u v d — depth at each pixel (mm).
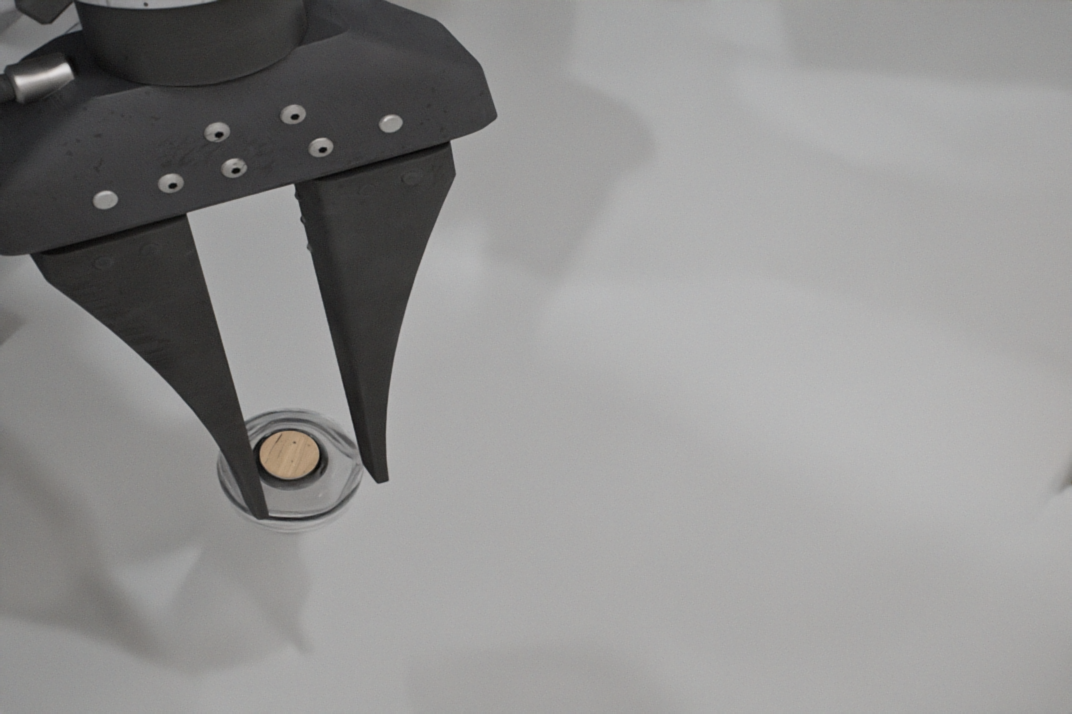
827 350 990
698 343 987
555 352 981
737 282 1003
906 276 1010
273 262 992
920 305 1004
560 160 1026
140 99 623
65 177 630
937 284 1009
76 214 639
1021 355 995
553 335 985
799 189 1027
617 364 980
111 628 910
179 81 620
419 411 963
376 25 643
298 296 985
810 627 930
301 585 924
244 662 907
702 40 1062
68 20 1043
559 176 1022
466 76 656
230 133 639
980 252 1018
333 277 697
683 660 920
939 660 927
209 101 630
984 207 1029
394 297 707
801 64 1059
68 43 640
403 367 973
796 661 923
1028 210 1030
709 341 988
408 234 692
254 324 977
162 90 624
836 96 1052
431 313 986
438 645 916
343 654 911
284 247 996
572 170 1024
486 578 930
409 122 657
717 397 976
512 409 967
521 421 964
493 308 989
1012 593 943
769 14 1071
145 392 959
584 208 1015
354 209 678
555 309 991
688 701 912
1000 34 1074
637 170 1026
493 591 928
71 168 629
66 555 923
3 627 907
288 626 915
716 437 967
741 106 1046
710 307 996
